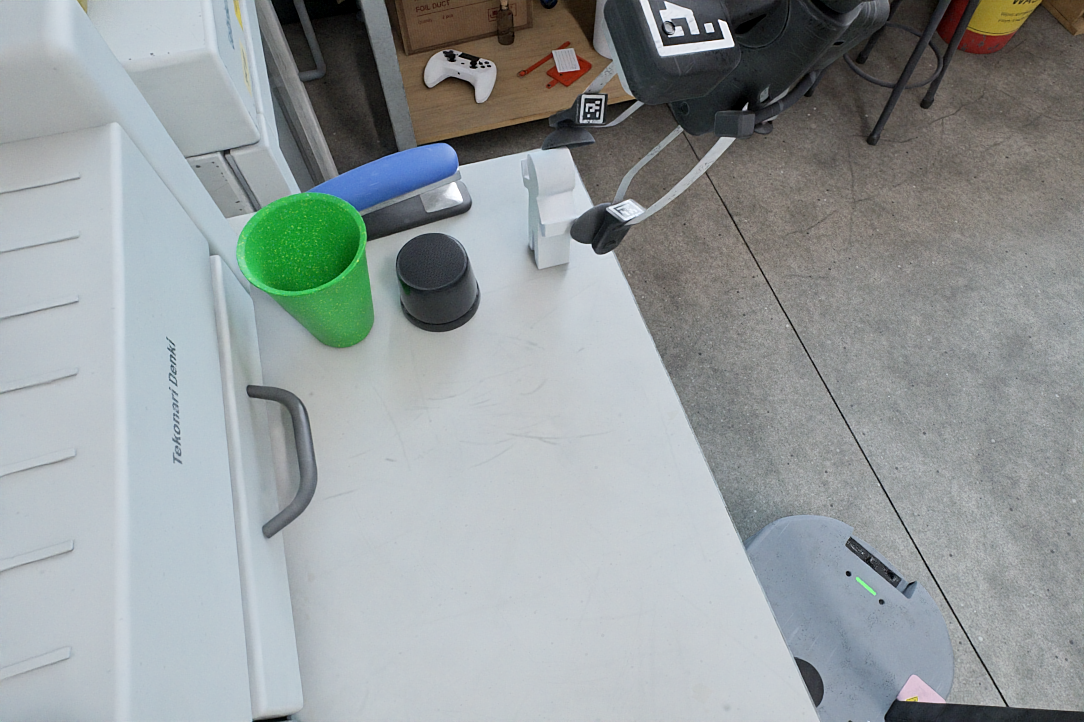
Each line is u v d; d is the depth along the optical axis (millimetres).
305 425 412
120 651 228
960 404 1313
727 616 415
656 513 445
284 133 1109
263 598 355
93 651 228
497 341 504
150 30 529
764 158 1614
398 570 425
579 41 1523
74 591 237
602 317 516
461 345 502
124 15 536
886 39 1831
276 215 433
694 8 272
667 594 421
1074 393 1329
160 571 264
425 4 1398
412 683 394
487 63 1420
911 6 1900
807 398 1313
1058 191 1580
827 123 1674
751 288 1434
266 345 499
